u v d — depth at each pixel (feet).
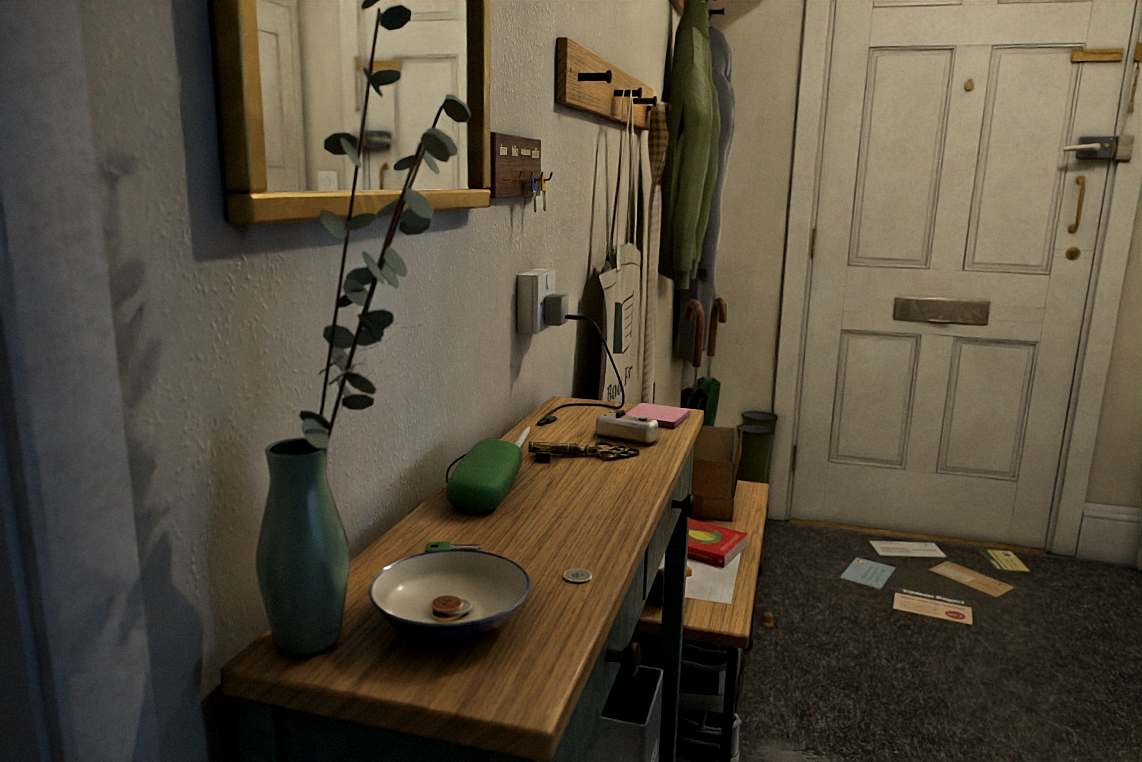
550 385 4.602
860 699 6.568
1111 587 8.510
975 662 7.114
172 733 1.891
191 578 1.909
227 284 1.944
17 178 1.352
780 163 9.158
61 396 1.463
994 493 9.338
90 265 1.486
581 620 2.152
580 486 3.088
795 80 8.933
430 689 1.850
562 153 4.453
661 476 3.211
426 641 2.040
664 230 7.210
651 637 5.882
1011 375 9.029
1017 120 8.483
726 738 4.838
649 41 6.438
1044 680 6.876
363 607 2.193
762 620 7.675
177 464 1.834
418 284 2.912
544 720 1.753
